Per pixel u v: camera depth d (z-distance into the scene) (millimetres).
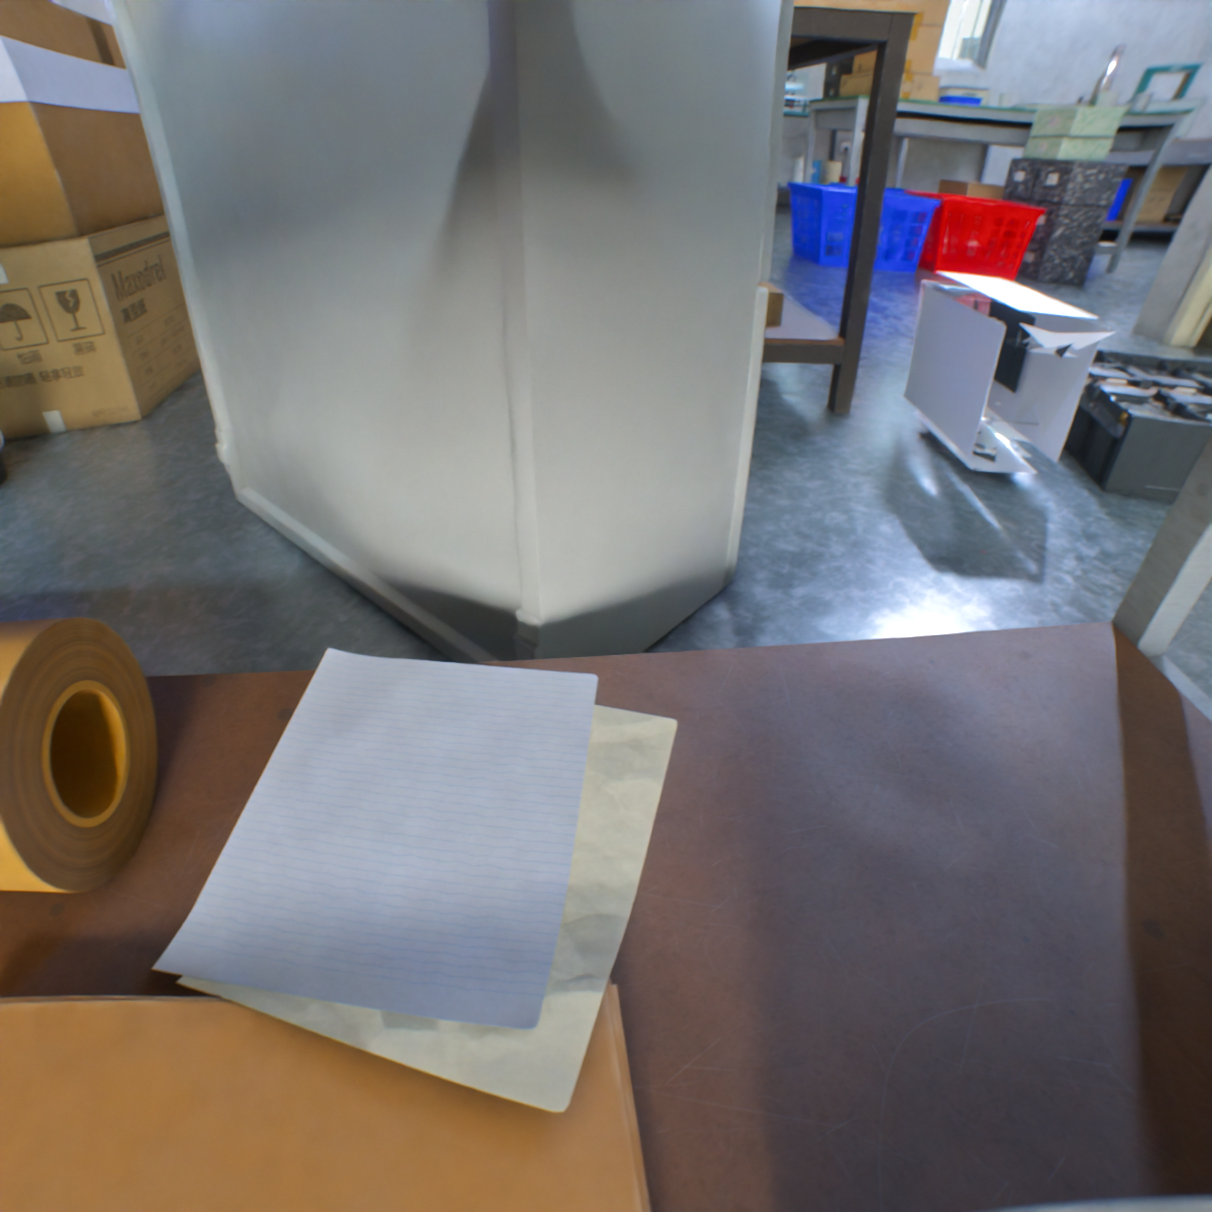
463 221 484
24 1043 277
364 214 561
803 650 538
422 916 361
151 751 425
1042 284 2962
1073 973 315
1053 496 1109
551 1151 252
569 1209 233
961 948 334
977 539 989
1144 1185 245
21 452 1407
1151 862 363
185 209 826
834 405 1377
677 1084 291
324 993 308
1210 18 4708
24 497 1204
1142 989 305
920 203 2680
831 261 2879
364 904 368
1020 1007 304
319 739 472
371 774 446
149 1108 258
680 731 474
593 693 505
